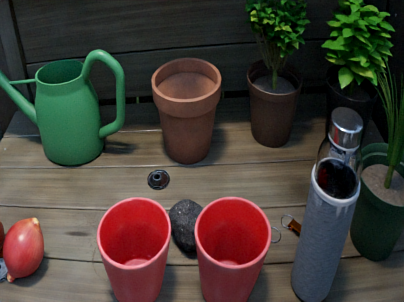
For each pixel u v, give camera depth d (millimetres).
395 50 649
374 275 372
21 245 582
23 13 921
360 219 398
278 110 594
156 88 669
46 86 750
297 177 564
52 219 700
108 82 921
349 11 495
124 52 879
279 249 485
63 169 797
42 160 842
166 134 695
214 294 443
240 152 663
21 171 835
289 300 421
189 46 811
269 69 668
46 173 804
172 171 692
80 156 778
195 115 620
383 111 724
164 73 725
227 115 755
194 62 706
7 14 921
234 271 398
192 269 525
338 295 386
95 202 698
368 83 523
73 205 710
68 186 754
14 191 792
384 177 385
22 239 585
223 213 482
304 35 678
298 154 600
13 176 830
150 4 797
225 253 501
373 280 368
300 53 698
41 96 773
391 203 353
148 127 813
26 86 995
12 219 731
